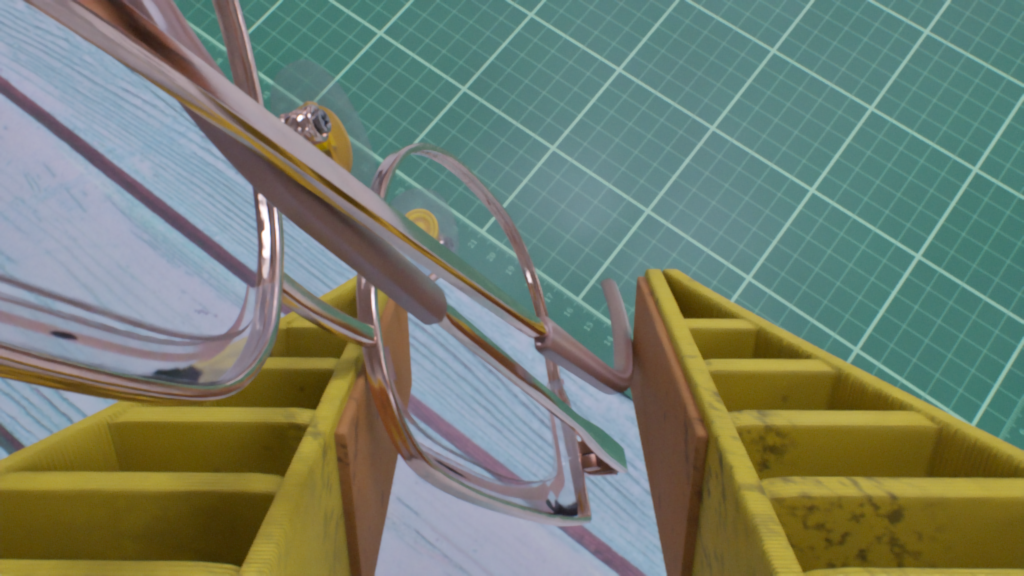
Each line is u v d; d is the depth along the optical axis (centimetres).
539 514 10.6
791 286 33.5
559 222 34.7
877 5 37.8
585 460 12.6
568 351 7.3
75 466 6.8
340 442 7.0
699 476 7.1
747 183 35.0
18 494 6.1
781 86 36.6
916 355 32.4
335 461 7.0
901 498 6.0
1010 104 36.0
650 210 34.8
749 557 5.7
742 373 7.9
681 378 7.9
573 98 36.7
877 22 37.5
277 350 8.8
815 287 33.4
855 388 7.7
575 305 33.5
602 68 37.1
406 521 31.0
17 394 33.1
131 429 7.1
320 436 6.7
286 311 33.9
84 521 6.2
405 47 37.8
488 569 30.4
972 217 34.2
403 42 37.9
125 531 6.2
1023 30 37.2
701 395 7.3
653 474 9.1
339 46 37.9
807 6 37.9
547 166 35.6
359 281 8.1
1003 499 5.9
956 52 36.9
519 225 34.7
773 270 33.7
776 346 8.6
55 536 6.3
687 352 8.1
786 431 6.9
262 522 6.2
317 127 6.2
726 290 33.5
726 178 35.1
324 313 7.0
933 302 33.1
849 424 6.9
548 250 34.3
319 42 38.0
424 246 5.1
